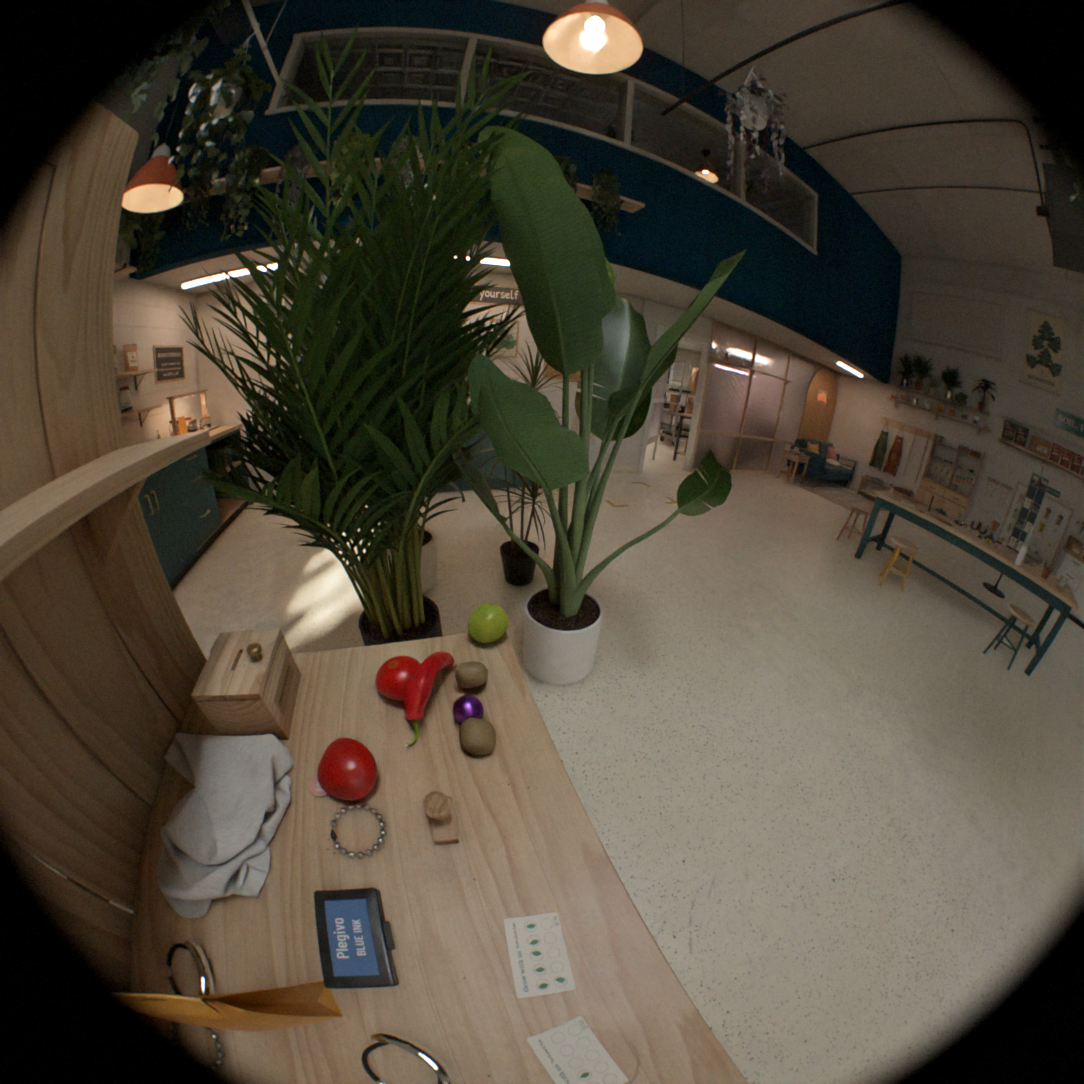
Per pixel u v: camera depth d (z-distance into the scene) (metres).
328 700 0.433
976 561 3.421
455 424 0.793
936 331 3.755
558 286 0.848
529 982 0.164
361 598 1.279
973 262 2.506
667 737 1.341
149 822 0.166
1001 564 1.626
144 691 0.252
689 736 1.343
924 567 2.594
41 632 0.104
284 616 1.727
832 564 2.935
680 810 1.035
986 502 3.535
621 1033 0.116
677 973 0.507
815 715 1.394
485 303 3.406
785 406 7.636
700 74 1.657
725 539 3.244
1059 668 1.188
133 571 0.275
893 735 1.195
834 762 1.136
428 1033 0.101
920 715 1.265
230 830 0.205
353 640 1.672
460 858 0.278
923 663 1.636
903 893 0.515
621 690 1.579
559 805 0.350
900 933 0.383
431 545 2.019
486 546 2.748
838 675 1.631
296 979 0.108
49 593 0.123
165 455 0.222
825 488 5.923
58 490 0.110
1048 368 1.908
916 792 0.878
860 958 0.373
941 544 3.902
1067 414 1.781
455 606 2.048
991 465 3.359
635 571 2.587
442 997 0.139
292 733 0.368
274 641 0.393
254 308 0.445
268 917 0.154
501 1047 0.100
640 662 1.755
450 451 1.002
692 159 3.036
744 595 2.378
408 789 0.342
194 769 0.247
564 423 1.155
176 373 2.030
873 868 0.657
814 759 1.170
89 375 0.165
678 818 1.006
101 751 0.143
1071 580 1.830
